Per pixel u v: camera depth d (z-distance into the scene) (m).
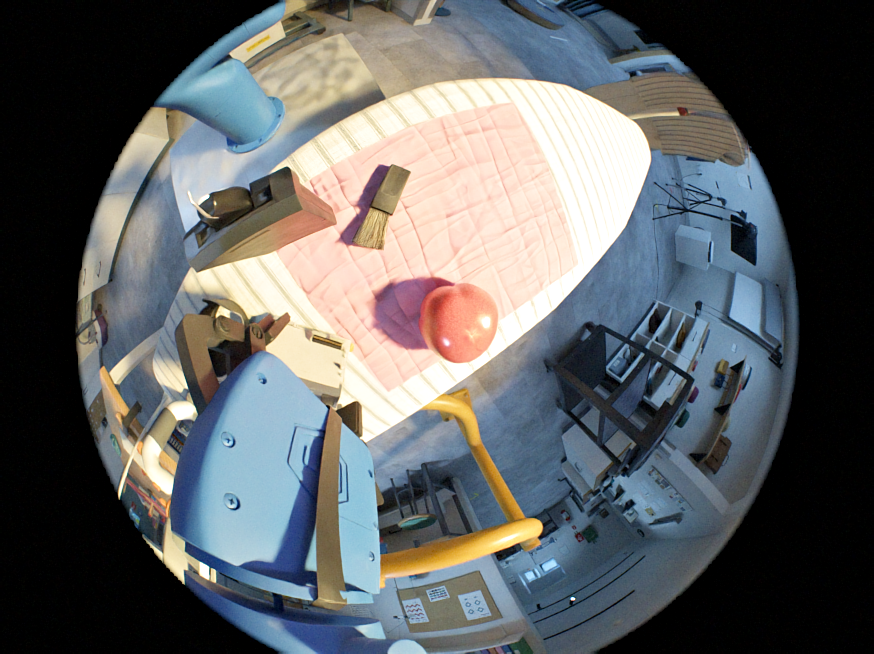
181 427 0.706
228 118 0.102
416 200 0.206
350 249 0.207
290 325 0.204
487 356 0.309
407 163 0.188
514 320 0.297
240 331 0.090
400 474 1.703
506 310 0.286
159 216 0.437
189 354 0.051
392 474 1.677
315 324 0.225
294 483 0.056
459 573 1.073
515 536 0.398
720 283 1.404
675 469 0.859
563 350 1.662
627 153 0.241
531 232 0.254
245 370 0.067
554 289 0.298
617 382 1.597
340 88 0.208
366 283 0.225
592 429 1.973
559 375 1.429
